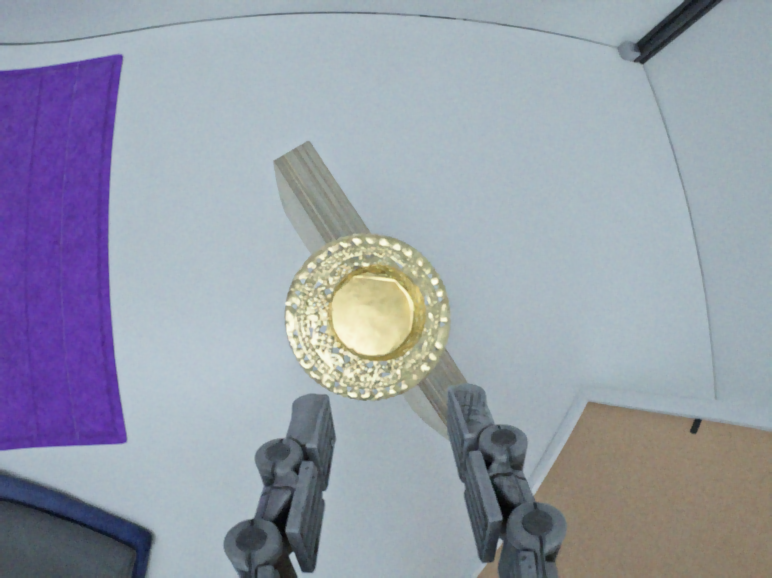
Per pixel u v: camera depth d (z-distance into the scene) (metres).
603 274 0.351
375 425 0.295
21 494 0.222
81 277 0.267
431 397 0.199
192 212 0.292
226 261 0.292
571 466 0.281
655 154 0.390
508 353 0.322
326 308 0.195
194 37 0.312
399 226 0.321
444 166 0.336
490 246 0.333
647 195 0.378
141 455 0.259
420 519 0.290
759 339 0.312
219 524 0.262
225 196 0.299
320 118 0.322
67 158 0.275
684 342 0.362
